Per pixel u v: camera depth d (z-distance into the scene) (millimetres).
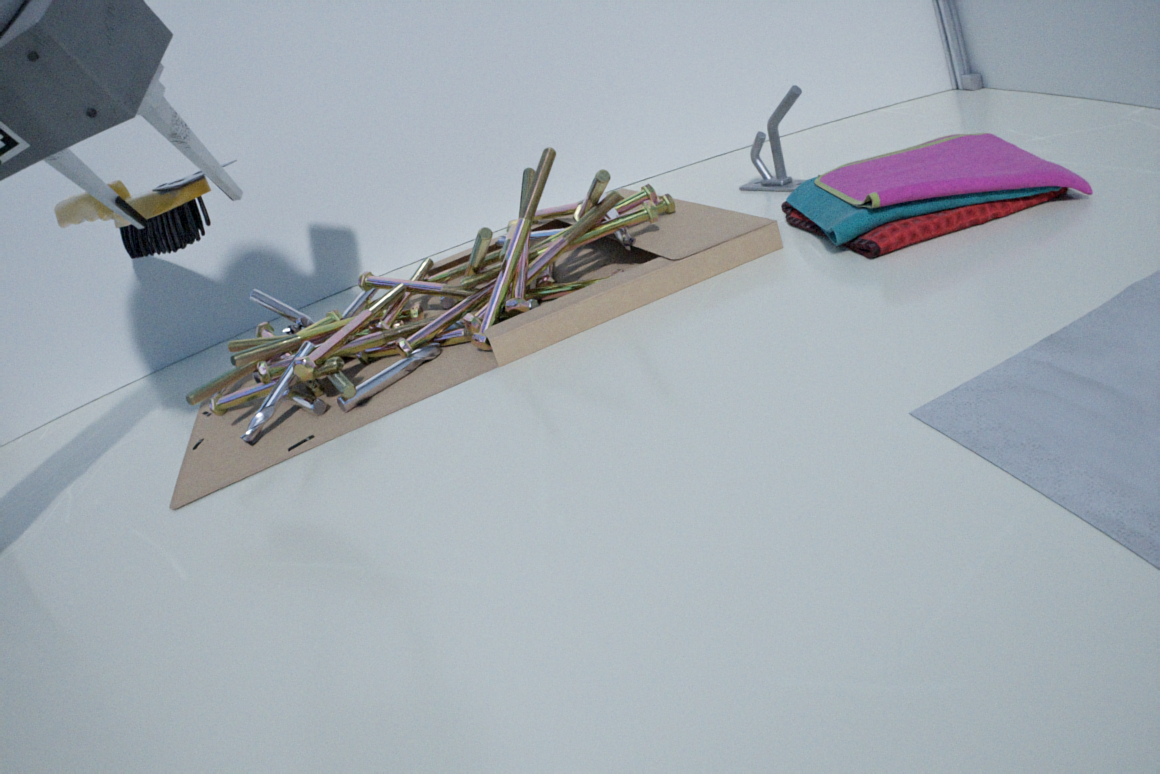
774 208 558
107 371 735
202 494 408
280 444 438
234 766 210
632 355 398
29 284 683
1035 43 663
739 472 276
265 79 674
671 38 739
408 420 413
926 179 442
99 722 244
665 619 221
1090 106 596
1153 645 144
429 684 225
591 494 295
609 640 221
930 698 163
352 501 349
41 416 733
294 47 670
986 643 170
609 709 196
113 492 465
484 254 471
